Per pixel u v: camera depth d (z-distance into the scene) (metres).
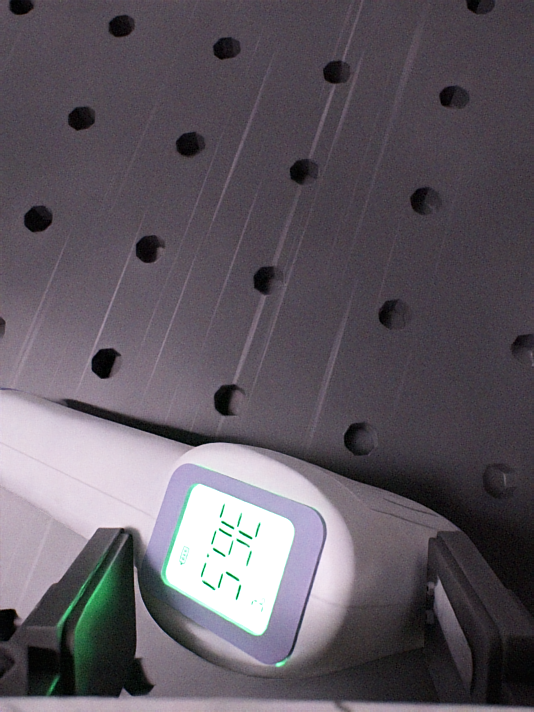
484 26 0.250
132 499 0.134
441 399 0.213
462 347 0.217
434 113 0.241
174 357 0.223
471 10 0.264
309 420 0.214
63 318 0.230
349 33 0.253
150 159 0.245
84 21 0.264
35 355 0.227
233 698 0.193
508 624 0.091
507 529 0.200
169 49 0.257
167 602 0.117
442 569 0.116
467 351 0.216
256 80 0.251
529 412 0.209
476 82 0.244
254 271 0.229
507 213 0.228
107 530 0.125
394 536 0.119
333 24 0.255
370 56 0.250
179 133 0.247
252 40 0.256
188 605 0.114
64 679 0.093
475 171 0.234
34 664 0.091
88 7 0.266
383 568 0.110
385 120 0.242
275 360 0.220
